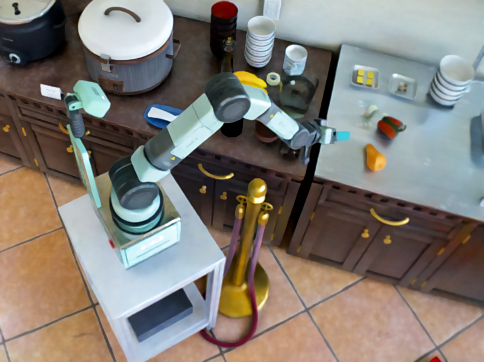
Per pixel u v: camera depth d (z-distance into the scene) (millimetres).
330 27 2269
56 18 2277
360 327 2326
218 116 1339
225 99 1311
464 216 1760
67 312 2424
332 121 2035
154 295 1658
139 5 2144
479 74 2148
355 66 2199
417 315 2342
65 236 2679
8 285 2513
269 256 2577
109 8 2087
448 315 2329
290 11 2285
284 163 1991
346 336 2304
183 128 1379
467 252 1969
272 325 2357
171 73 2301
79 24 2126
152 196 1478
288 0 2246
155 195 1480
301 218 2207
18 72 2333
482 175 1849
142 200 1467
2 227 2717
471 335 2257
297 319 2368
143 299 1650
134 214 1494
